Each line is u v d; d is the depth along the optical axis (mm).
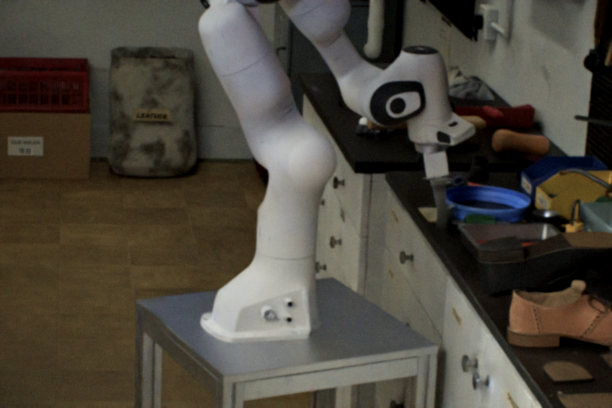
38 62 6817
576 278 2944
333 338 3004
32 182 6599
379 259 3776
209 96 6991
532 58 4218
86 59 6823
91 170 6820
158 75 6622
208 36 2845
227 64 2854
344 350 2947
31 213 6179
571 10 3888
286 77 2913
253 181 6769
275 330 3000
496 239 2856
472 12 4837
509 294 2853
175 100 6648
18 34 6809
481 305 2790
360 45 5827
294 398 4566
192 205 6385
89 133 6637
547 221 3254
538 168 3524
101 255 5727
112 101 6668
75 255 5713
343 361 2909
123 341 4931
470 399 2865
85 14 6824
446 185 3539
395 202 3540
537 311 2587
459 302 2952
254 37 2851
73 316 5119
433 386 3014
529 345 2602
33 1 6779
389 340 3007
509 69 4439
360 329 3056
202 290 5417
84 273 5529
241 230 6093
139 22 6863
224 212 6312
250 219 6237
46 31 6821
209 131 7021
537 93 4171
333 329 3050
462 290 2913
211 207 6370
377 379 2955
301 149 2865
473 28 4840
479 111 4093
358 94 3101
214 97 6996
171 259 5720
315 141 2873
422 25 5544
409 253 3390
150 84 6625
